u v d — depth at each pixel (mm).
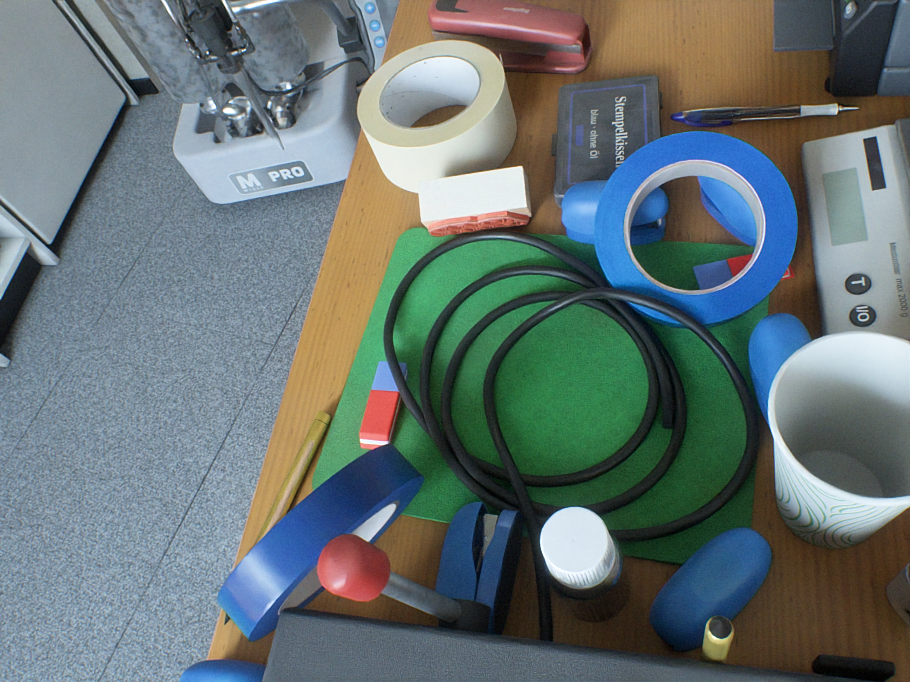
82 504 1564
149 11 1513
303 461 487
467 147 557
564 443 457
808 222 500
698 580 365
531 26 600
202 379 1658
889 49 500
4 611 1477
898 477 377
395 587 317
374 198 604
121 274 1889
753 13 612
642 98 570
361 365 520
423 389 488
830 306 449
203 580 1414
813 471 412
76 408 1700
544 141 593
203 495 1508
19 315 1901
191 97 1692
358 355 525
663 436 445
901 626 370
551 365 486
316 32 1832
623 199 471
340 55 1815
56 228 1959
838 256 463
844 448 409
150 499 1532
